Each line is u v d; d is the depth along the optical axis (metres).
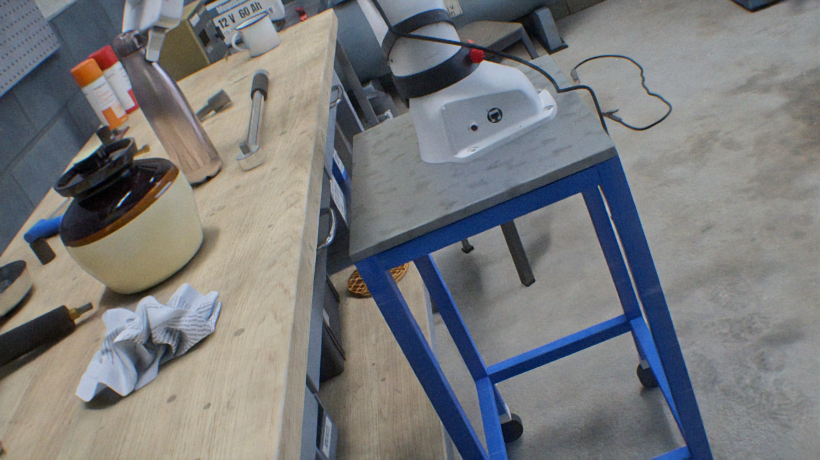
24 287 1.191
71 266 1.243
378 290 1.157
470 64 1.196
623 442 1.748
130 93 2.016
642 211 2.449
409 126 1.433
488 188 1.117
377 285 1.153
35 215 1.616
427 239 1.124
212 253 1.041
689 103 2.897
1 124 1.644
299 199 1.068
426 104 1.205
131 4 1.256
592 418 1.845
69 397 0.878
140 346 0.833
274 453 0.651
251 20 1.966
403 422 1.696
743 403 1.694
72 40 2.119
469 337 1.724
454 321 1.699
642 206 2.471
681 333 1.950
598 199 1.584
